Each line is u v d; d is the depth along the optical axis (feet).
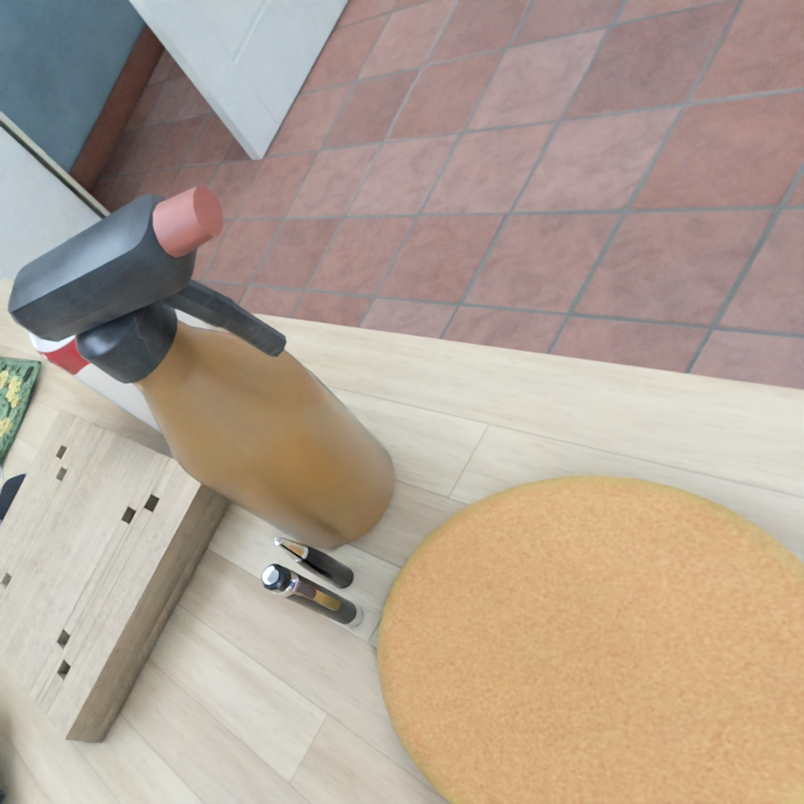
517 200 4.100
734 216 3.223
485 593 0.849
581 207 3.789
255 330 0.713
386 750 0.949
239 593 1.233
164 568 1.274
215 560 1.303
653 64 3.765
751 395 0.785
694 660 0.681
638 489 0.769
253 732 1.113
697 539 0.713
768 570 0.664
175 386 0.795
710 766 0.646
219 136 6.761
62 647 1.385
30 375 2.130
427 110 4.867
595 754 0.713
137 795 1.245
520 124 4.267
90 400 1.825
